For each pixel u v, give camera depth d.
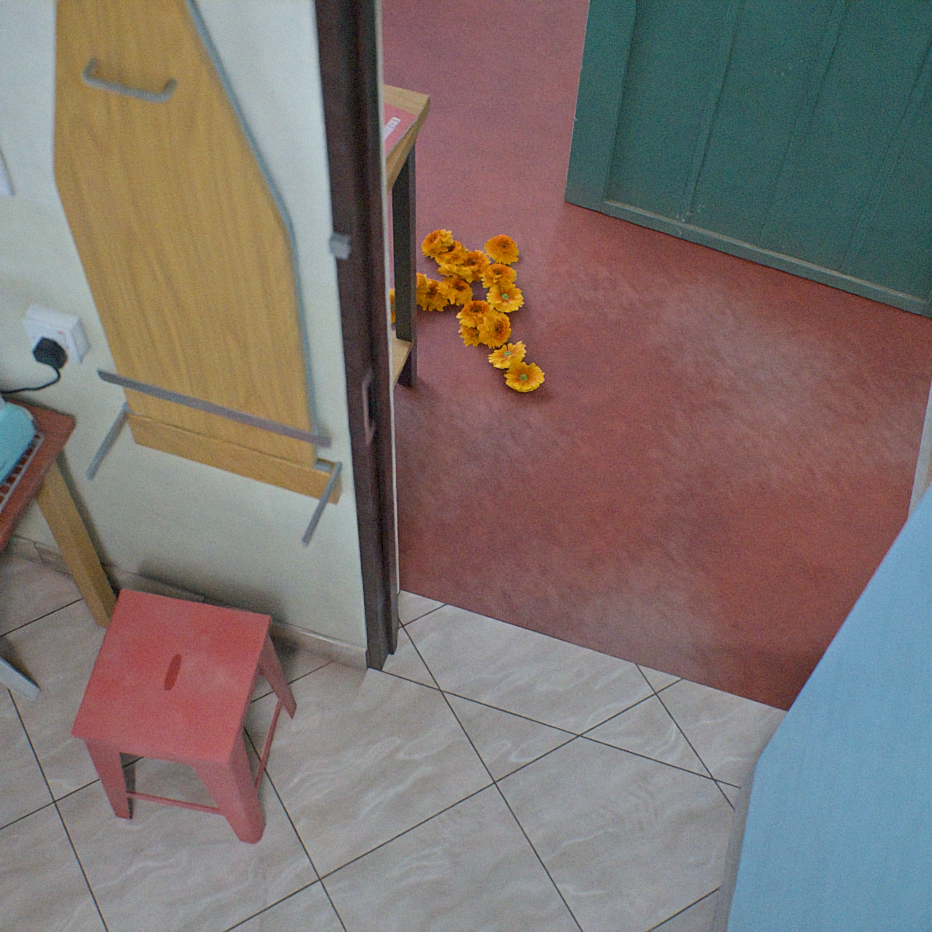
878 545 3.096
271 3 1.429
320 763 2.787
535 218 3.612
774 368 3.362
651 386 3.323
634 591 3.018
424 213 3.612
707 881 2.676
